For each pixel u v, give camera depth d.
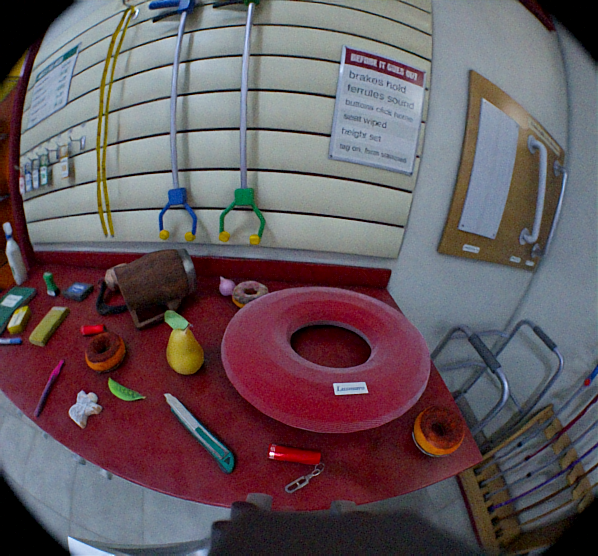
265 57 0.335
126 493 0.454
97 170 0.376
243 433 0.254
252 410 0.289
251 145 0.446
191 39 0.274
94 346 0.275
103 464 0.140
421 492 0.662
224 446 0.221
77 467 0.413
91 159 0.382
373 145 0.457
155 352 0.344
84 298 0.414
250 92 0.380
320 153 0.467
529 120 0.375
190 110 0.382
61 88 0.207
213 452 0.210
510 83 0.328
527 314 0.759
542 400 0.542
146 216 0.498
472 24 0.229
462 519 0.457
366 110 0.413
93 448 0.152
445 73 0.359
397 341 0.361
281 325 0.382
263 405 0.256
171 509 0.485
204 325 0.435
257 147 0.450
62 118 0.274
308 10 0.262
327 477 0.210
